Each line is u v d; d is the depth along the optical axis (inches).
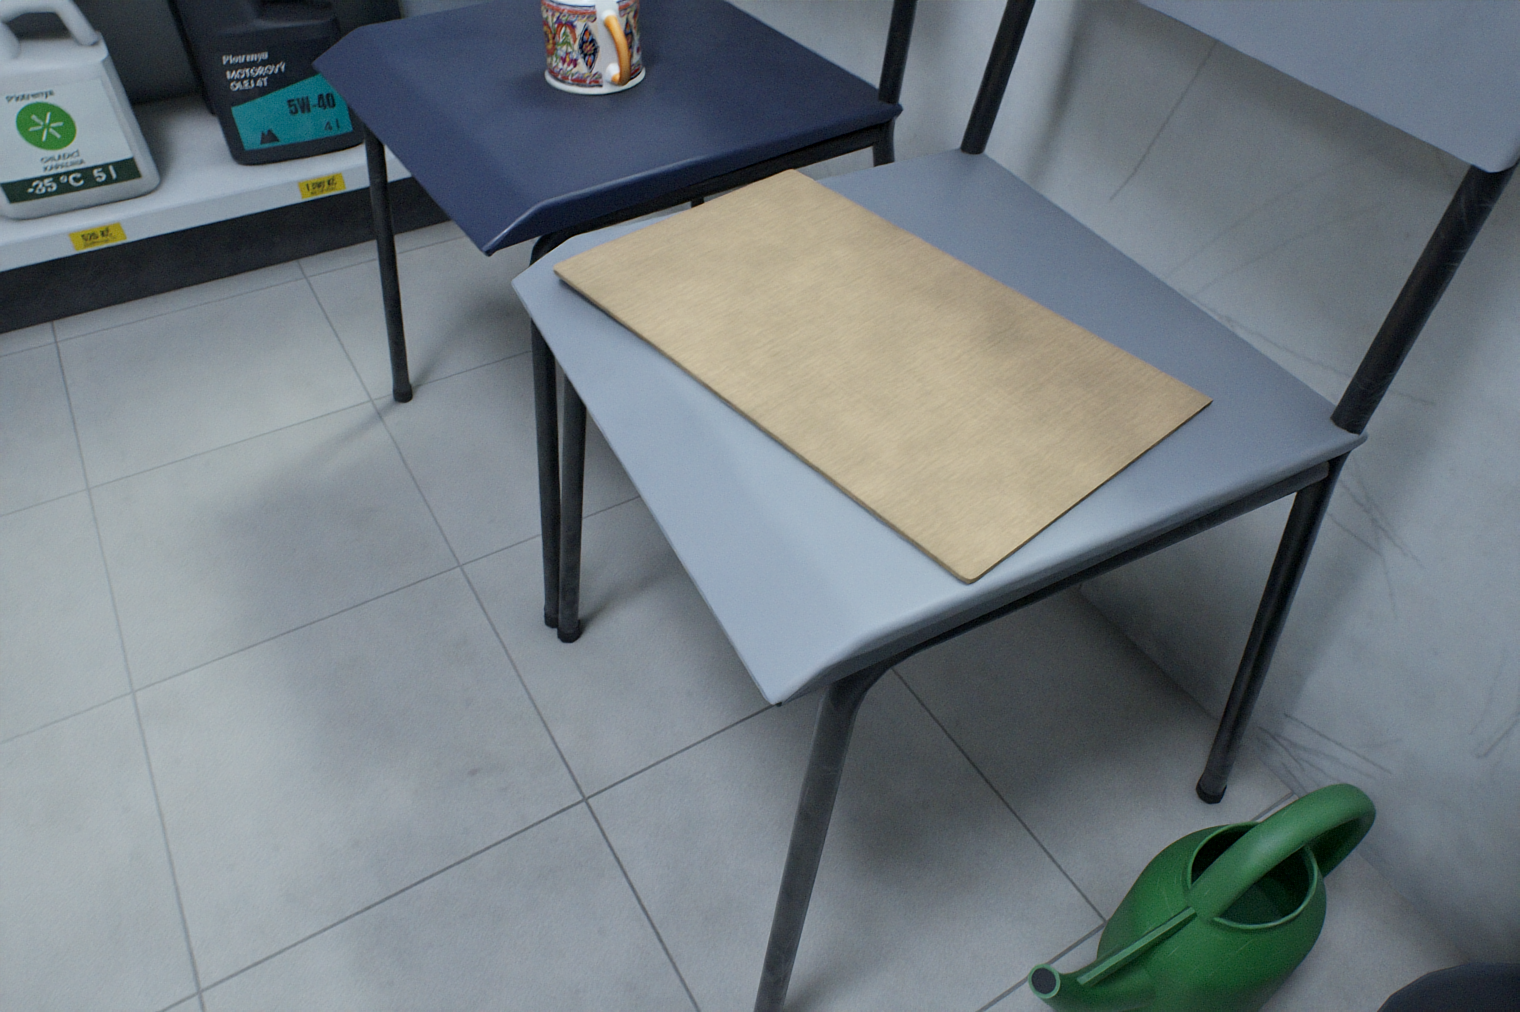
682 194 34.25
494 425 51.68
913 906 34.87
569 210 32.11
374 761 38.16
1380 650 32.90
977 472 23.23
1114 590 43.04
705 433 24.27
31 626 42.07
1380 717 33.81
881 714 40.25
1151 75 32.64
